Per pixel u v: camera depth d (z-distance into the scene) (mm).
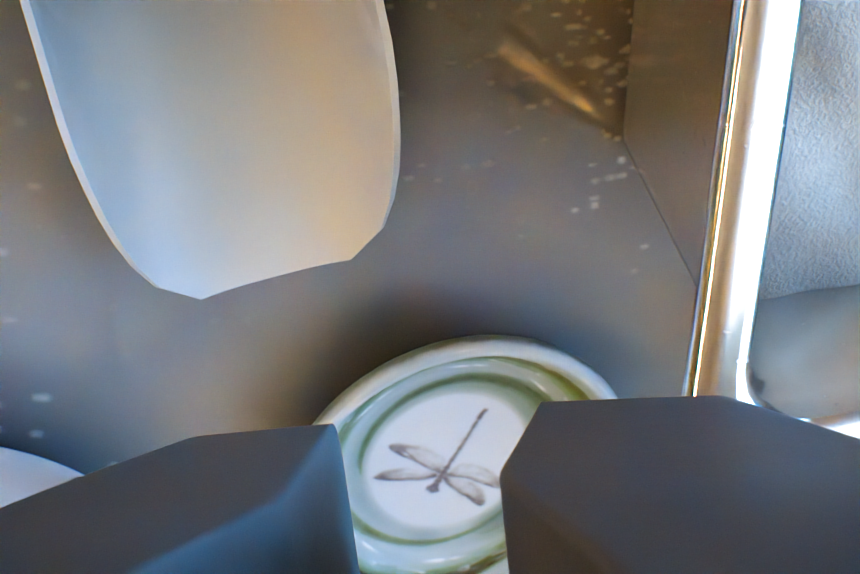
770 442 73
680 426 80
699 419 82
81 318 295
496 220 310
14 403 302
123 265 290
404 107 288
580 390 321
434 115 291
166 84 260
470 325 324
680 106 250
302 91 266
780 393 242
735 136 194
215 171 269
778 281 265
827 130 246
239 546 67
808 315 262
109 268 290
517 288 322
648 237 324
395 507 338
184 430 319
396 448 328
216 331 306
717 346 215
